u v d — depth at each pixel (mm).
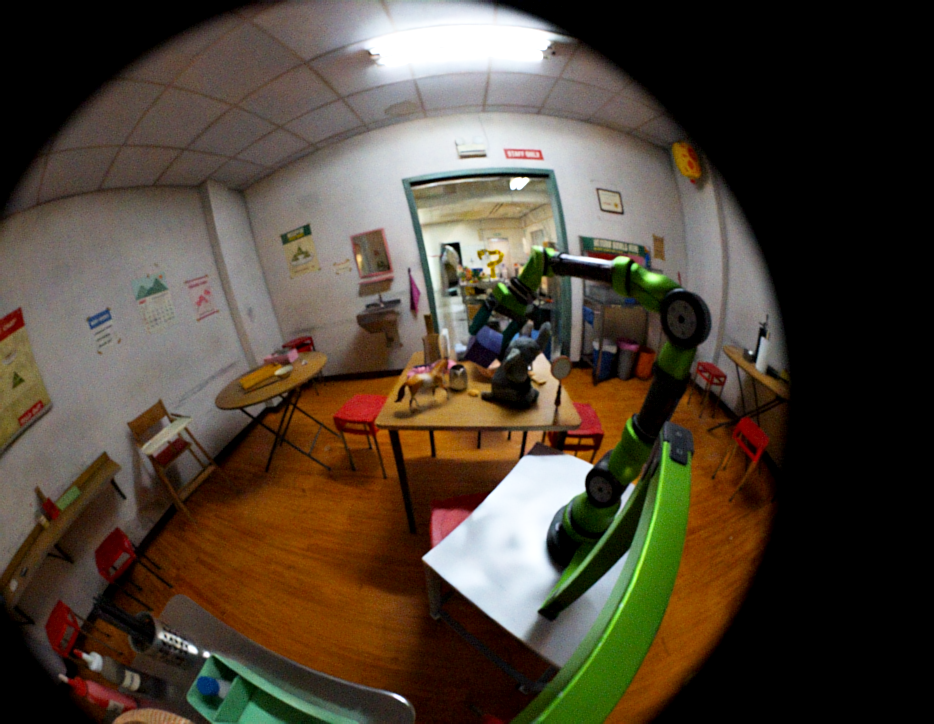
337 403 2805
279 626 884
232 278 2220
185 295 1842
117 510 1173
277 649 771
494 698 432
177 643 241
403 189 1927
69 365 873
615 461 281
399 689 570
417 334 2750
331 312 2899
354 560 1192
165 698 144
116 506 1173
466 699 466
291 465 2022
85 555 789
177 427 1378
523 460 697
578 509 367
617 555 148
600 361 1773
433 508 859
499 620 343
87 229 733
